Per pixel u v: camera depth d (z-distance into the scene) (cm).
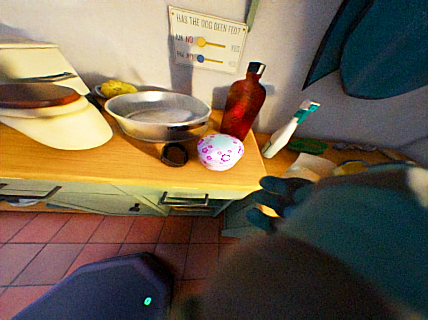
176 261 72.8
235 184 24.7
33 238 70.9
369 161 60.0
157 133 28.0
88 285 47.3
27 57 21.8
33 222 76.1
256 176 27.2
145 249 74.7
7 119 17.0
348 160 55.5
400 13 24.2
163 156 23.6
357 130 63.9
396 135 66.8
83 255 68.8
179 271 69.9
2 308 53.3
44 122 18.1
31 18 31.3
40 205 73.5
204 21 30.8
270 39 34.3
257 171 28.4
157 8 29.7
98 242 73.8
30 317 40.6
